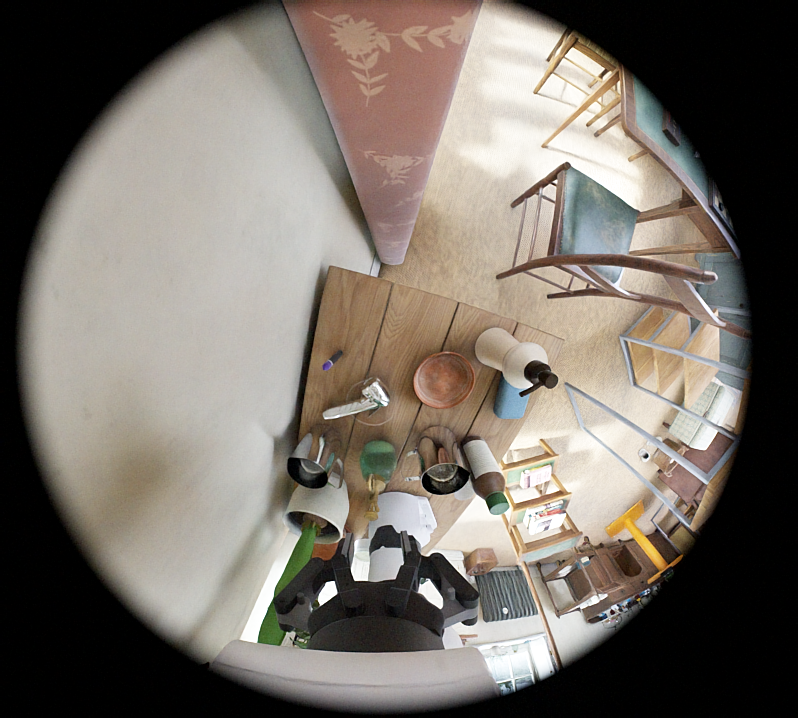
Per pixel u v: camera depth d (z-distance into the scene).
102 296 0.067
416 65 0.091
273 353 0.297
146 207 0.076
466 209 0.967
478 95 0.764
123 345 0.087
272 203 0.189
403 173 0.255
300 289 0.325
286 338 0.327
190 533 0.156
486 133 0.834
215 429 0.198
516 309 1.076
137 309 0.092
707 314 0.200
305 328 0.395
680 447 1.004
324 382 0.421
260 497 0.353
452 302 0.359
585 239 0.552
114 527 0.070
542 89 0.684
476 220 0.977
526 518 0.970
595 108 0.651
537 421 1.243
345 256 0.505
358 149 0.203
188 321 0.138
